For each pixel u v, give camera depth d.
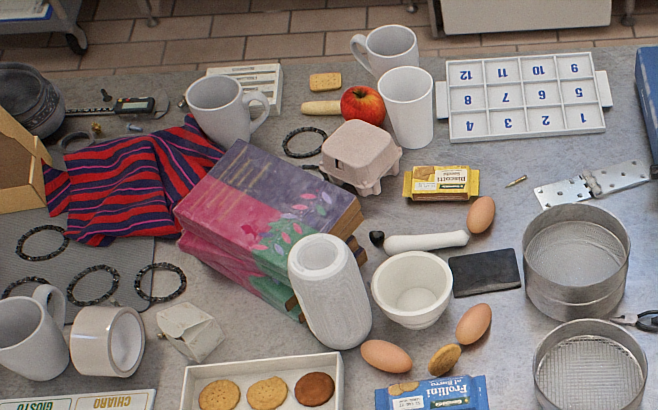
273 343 1.212
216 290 1.261
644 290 1.276
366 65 1.482
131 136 1.428
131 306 1.237
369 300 1.256
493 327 1.234
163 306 1.243
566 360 1.205
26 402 1.143
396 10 2.984
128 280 1.263
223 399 1.147
